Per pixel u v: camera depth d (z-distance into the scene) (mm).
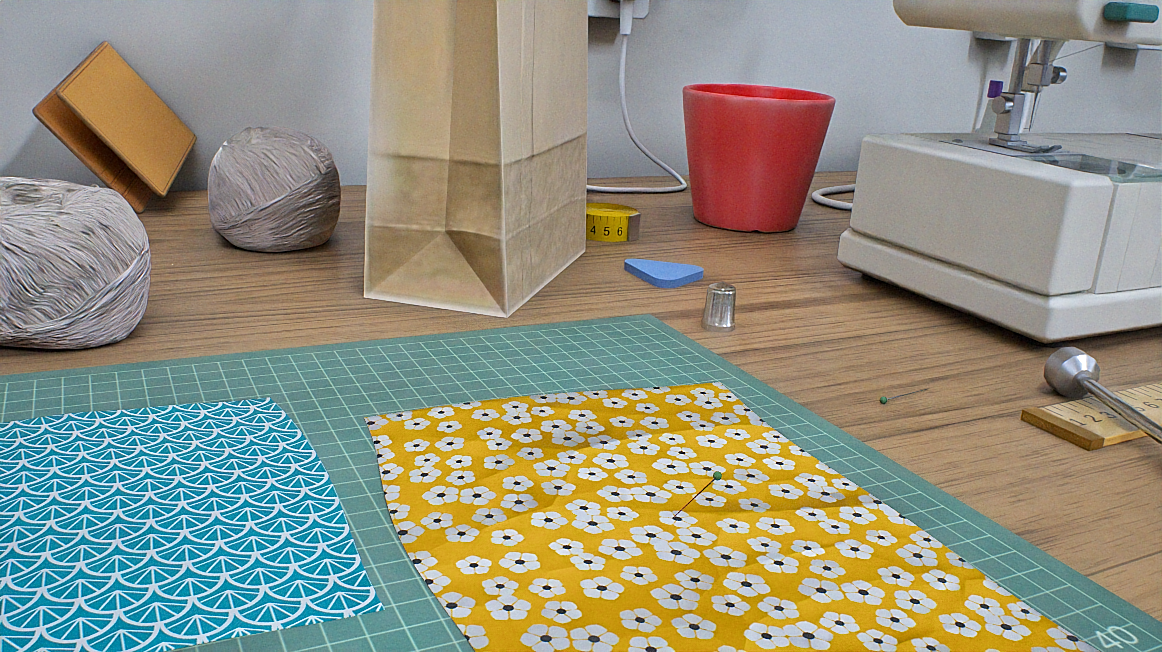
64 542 274
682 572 279
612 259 620
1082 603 277
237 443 339
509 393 397
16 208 399
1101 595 281
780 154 688
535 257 533
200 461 324
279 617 248
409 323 480
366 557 278
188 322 462
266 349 435
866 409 412
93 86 647
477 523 298
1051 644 256
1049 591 282
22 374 384
